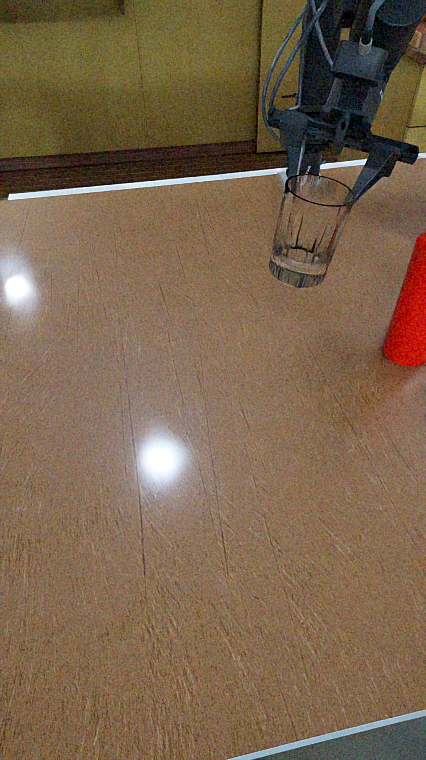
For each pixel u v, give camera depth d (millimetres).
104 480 520
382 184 983
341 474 522
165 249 830
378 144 535
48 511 496
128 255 818
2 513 496
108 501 503
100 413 584
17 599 438
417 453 540
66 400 598
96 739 369
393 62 547
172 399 598
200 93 2831
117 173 2916
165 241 847
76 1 2462
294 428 565
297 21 762
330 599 435
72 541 474
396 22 482
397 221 884
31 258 814
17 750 365
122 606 433
